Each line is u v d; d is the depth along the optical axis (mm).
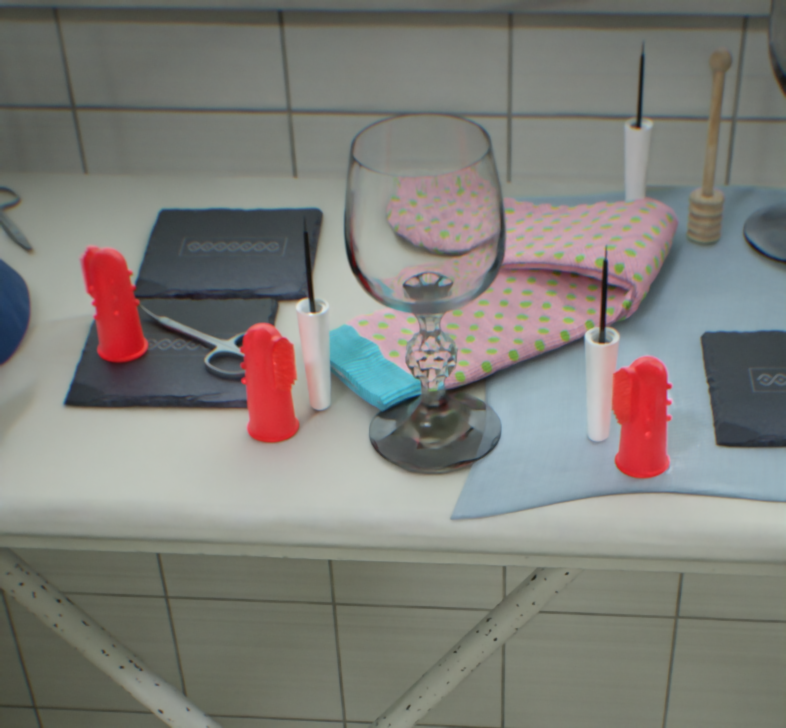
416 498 726
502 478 734
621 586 1317
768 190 935
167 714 1008
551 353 812
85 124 1067
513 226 890
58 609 956
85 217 930
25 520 732
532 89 1025
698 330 825
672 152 1047
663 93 1020
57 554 1344
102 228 919
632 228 849
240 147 1070
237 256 882
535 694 1416
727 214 916
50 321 845
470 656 1034
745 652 1359
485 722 1446
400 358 793
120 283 779
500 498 723
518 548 718
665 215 870
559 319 819
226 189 952
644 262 829
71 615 961
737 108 1022
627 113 1031
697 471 735
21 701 1478
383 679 1418
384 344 801
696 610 1329
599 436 750
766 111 1022
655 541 710
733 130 1033
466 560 739
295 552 745
